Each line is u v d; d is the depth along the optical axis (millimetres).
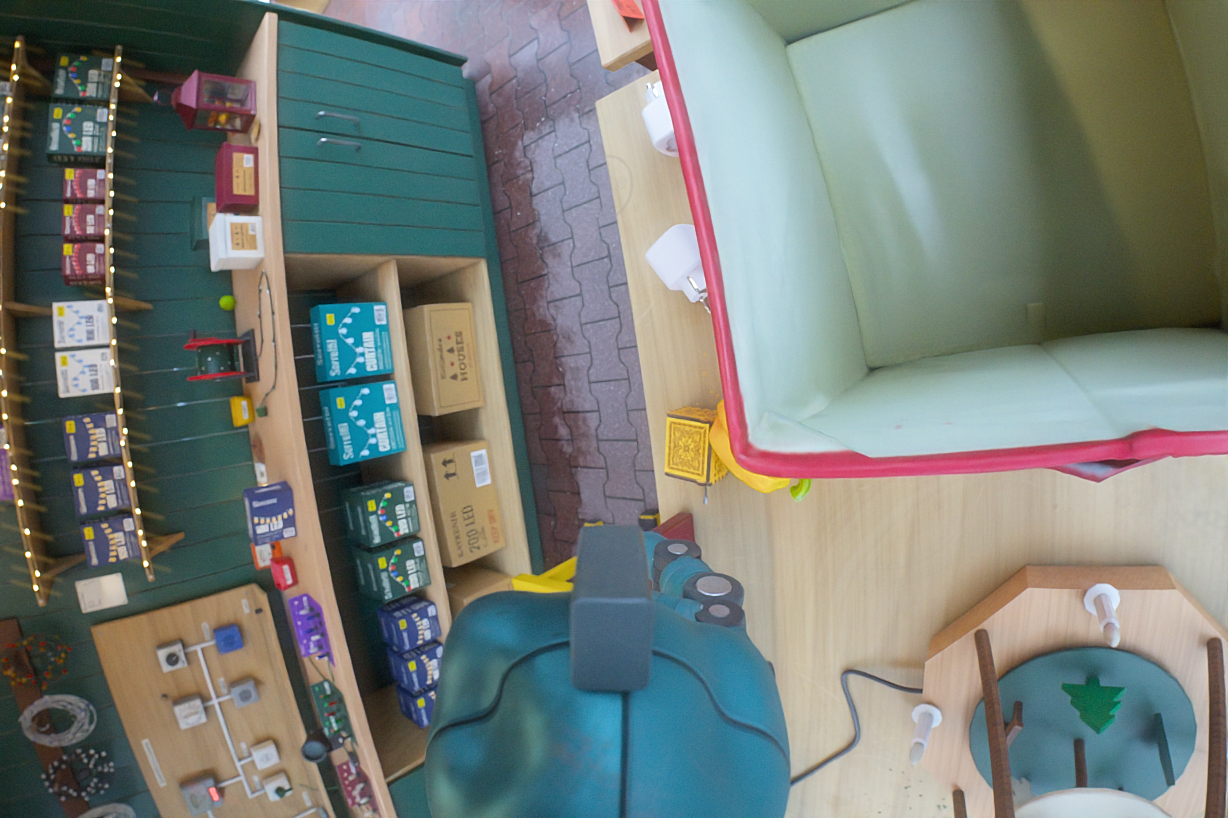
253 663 1534
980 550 316
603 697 85
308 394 1886
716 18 243
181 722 1293
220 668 1455
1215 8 120
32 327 1259
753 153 239
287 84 1423
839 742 392
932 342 329
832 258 322
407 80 1738
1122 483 240
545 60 1747
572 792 76
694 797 76
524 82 1835
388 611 1615
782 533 443
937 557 341
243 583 1606
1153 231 208
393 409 1671
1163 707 173
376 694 1827
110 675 1214
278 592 1683
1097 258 239
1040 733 232
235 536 1619
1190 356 147
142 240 1526
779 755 91
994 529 309
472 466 1890
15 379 1166
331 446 1558
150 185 1555
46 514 1217
